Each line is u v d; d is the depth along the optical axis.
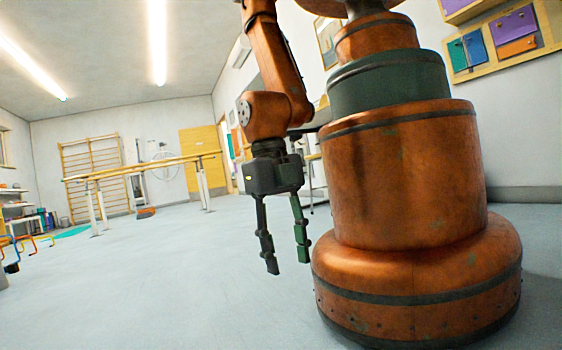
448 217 0.430
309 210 2.381
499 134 1.218
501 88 1.148
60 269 1.515
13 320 0.753
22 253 2.490
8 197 4.390
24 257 2.188
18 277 1.400
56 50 3.366
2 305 0.908
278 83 0.483
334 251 0.558
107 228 3.678
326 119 2.097
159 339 0.623
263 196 0.445
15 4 2.197
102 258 1.714
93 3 2.707
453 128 0.422
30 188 5.402
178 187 7.385
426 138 0.424
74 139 6.205
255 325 0.654
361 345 0.493
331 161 0.563
